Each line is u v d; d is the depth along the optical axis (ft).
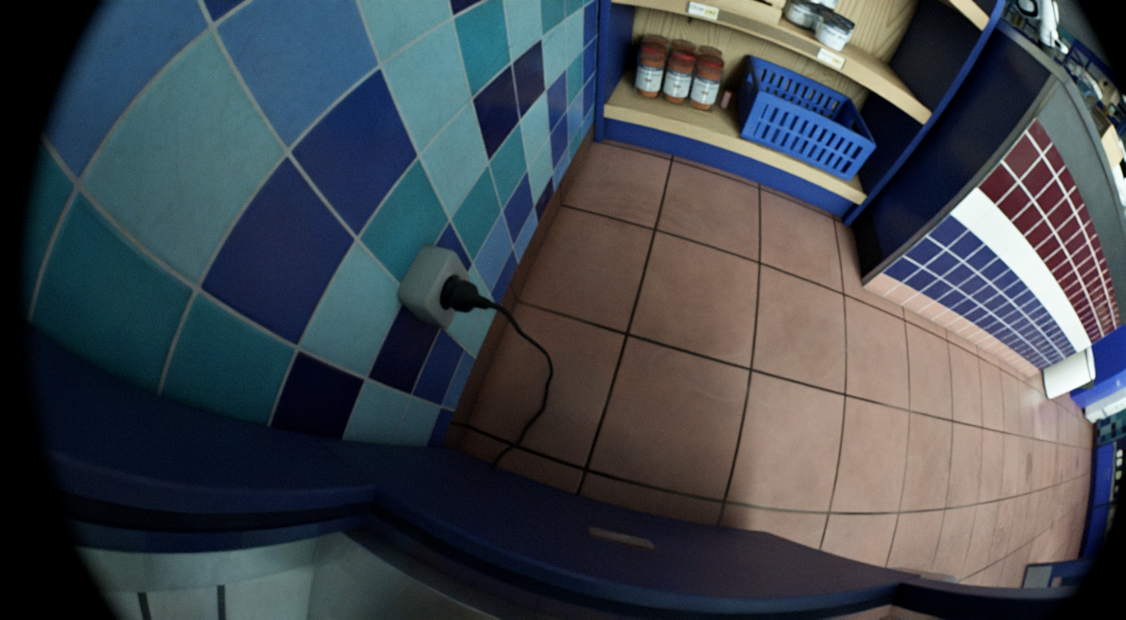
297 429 0.655
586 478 1.906
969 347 2.247
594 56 2.293
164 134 0.165
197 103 0.210
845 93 2.484
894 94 1.506
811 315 2.423
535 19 1.236
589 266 2.574
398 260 1.012
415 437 1.382
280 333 0.579
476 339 1.876
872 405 2.058
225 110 0.278
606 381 2.189
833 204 2.855
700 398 2.139
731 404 2.117
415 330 1.225
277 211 0.499
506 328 2.339
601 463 1.951
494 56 1.093
